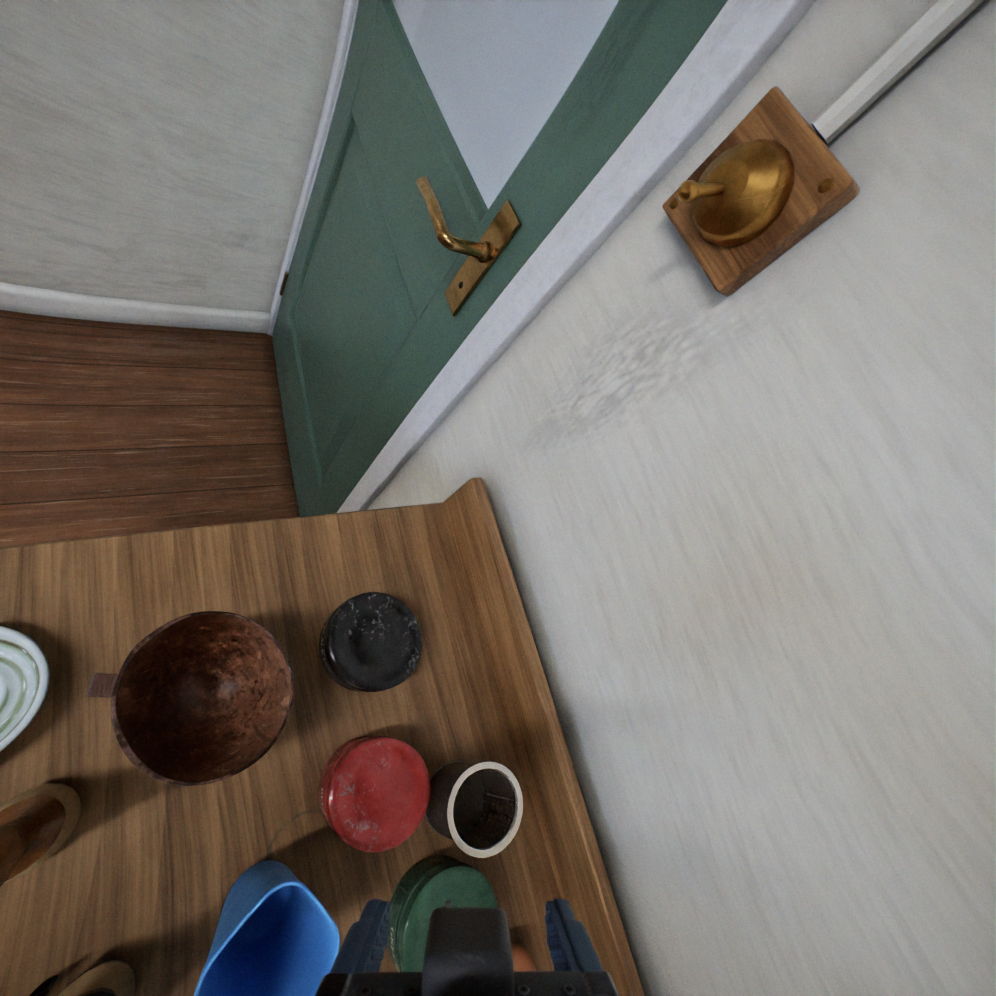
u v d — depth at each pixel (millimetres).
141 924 272
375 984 125
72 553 331
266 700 330
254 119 880
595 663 409
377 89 705
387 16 660
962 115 193
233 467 1249
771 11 236
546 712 419
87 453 1056
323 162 961
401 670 395
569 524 426
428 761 411
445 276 572
